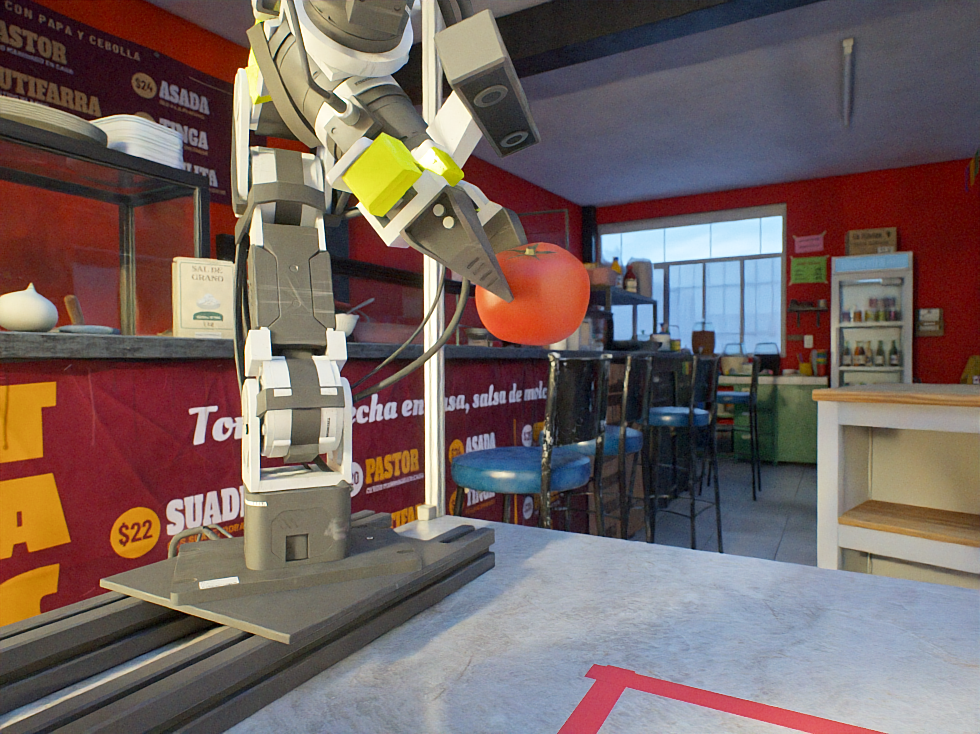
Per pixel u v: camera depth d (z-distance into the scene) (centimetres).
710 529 357.2
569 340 283.6
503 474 144.3
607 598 55.2
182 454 106.2
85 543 92.7
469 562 60.2
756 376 436.0
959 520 154.1
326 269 52.4
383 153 28.0
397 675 41.9
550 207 633.8
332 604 42.4
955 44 340.6
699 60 357.3
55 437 89.1
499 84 30.9
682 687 40.1
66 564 90.3
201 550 51.7
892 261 512.6
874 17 313.2
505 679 41.3
